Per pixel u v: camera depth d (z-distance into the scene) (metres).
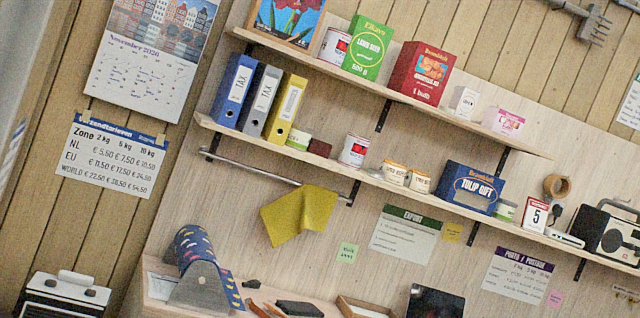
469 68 2.418
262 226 2.270
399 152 2.373
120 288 2.187
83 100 2.039
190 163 2.152
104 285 2.169
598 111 2.624
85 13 1.995
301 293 2.364
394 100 2.250
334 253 2.373
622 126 2.672
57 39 1.945
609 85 2.615
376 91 2.131
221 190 2.201
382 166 2.252
